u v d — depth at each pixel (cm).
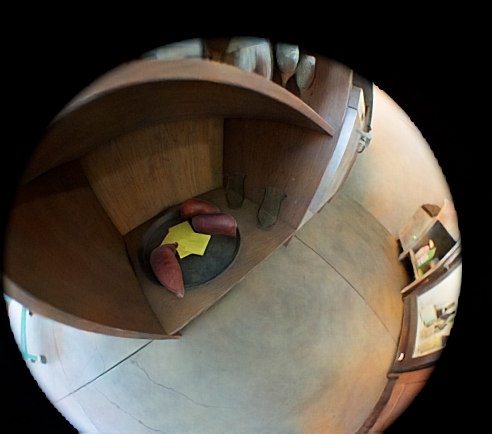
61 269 6.2
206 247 40.3
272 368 32.4
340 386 24.3
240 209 53.9
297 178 35.1
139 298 26.6
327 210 83.6
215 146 44.4
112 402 16.1
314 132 20.2
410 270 57.4
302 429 15.7
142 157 29.5
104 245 21.7
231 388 28.6
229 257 38.6
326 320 40.7
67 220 9.0
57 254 6.0
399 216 66.4
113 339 32.2
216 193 61.0
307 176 32.0
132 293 24.4
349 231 72.3
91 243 15.7
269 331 39.4
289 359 33.8
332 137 17.7
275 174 40.1
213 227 37.0
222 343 36.9
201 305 32.0
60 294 5.0
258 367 32.7
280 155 33.4
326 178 30.4
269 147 33.8
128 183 32.6
